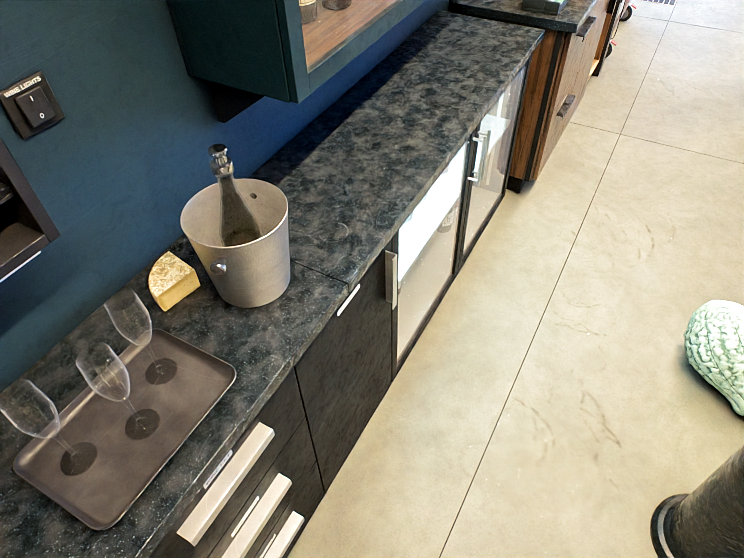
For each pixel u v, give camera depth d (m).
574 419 1.924
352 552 1.642
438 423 1.927
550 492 1.750
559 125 2.768
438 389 2.022
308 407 1.287
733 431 1.877
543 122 2.460
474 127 1.660
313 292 1.175
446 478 1.790
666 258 2.458
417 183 1.430
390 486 1.777
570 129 3.210
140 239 1.204
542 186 2.843
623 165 2.951
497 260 2.478
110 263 1.152
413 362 2.108
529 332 2.192
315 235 1.301
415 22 2.068
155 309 1.153
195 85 1.192
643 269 2.415
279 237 1.044
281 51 0.991
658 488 1.749
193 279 1.172
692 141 3.091
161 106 1.129
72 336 1.109
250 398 0.998
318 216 1.349
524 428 1.905
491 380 2.043
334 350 1.310
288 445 1.257
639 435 1.876
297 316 1.130
